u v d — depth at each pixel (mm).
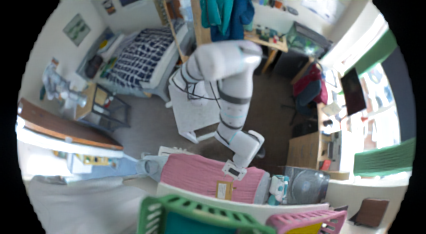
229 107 416
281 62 1638
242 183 807
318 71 889
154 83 1453
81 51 1048
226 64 274
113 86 1597
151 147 1738
